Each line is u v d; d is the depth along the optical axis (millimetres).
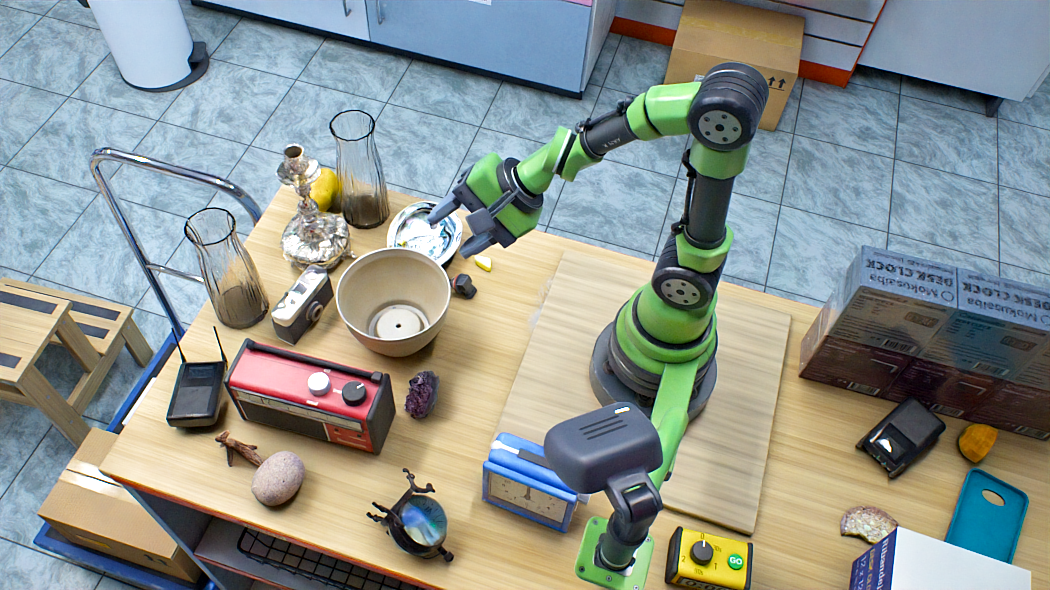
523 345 1277
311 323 1278
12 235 2484
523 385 1223
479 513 1126
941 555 973
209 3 3084
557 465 681
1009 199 2719
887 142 2845
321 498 1130
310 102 2847
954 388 1177
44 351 2268
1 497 2037
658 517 1133
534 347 1261
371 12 2799
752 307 1317
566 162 918
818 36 2874
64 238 2485
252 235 1376
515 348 1273
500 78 2936
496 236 993
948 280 1068
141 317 2340
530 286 1339
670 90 814
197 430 1178
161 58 2756
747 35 2733
